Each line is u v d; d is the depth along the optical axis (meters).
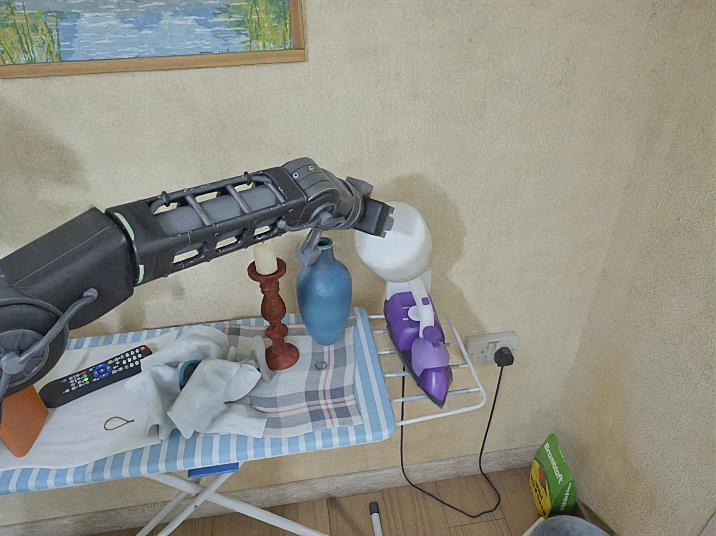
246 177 0.555
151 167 1.039
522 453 1.797
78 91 0.939
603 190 1.242
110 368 1.038
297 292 1.023
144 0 0.869
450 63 1.015
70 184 1.033
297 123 1.035
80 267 0.418
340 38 0.957
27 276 0.407
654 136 1.138
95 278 0.431
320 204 0.590
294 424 0.945
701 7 0.978
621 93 1.107
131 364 1.045
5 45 0.874
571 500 1.569
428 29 0.973
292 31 0.922
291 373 1.049
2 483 0.859
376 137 1.077
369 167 1.113
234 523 1.697
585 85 1.084
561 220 1.273
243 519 1.707
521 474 1.823
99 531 1.673
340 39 0.958
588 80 1.079
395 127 1.071
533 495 1.739
